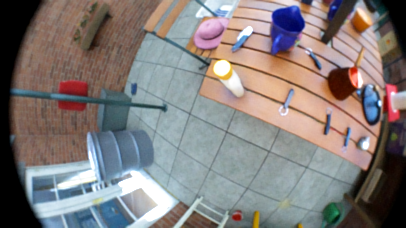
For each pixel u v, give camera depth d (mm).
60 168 442
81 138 1154
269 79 314
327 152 698
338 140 212
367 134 143
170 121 1372
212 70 386
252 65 335
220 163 1111
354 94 183
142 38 1780
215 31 597
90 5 512
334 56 215
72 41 588
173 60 1409
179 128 1316
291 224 723
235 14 359
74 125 1051
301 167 802
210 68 389
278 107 303
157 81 1505
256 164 977
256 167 975
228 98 361
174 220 932
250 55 337
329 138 229
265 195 910
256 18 327
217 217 1083
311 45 252
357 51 153
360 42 131
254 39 332
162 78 1468
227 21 627
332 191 588
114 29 1176
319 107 249
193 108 1251
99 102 626
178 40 1408
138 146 1263
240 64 352
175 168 1326
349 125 193
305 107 269
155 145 1472
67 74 729
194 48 742
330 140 226
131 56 1770
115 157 917
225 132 1107
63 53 523
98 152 746
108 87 1582
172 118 1361
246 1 340
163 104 1422
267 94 316
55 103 615
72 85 388
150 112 1531
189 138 1258
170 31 1499
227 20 629
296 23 206
